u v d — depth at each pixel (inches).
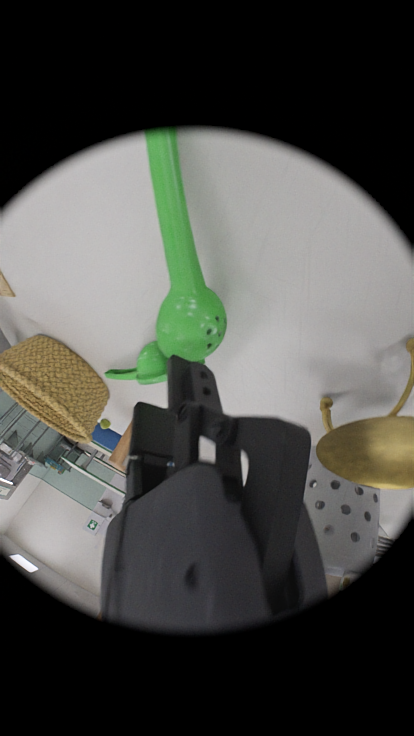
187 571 2.00
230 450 3.80
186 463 3.22
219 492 2.34
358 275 4.95
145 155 4.74
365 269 4.77
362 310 5.50
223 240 5.74
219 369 9.67
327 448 6.29
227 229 5.48
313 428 9.97
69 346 13.98
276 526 2.13
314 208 4.35
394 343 5.68
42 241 8.22
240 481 3.55
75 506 212.34
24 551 176.19
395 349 5.78
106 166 5.23
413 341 5.09
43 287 10.49
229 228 5.45
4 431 135.98
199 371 4.78
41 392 11.60
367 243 4.36
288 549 2.19
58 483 219.44
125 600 2.53
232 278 6.45
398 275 4.48
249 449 2.71
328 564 6.67
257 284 6.27
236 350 8.46
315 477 9.49
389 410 7.38
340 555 6.78
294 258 5.34
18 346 13.29
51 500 209.43
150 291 8.06
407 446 5.09
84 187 5.92
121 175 5.33
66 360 13.43
